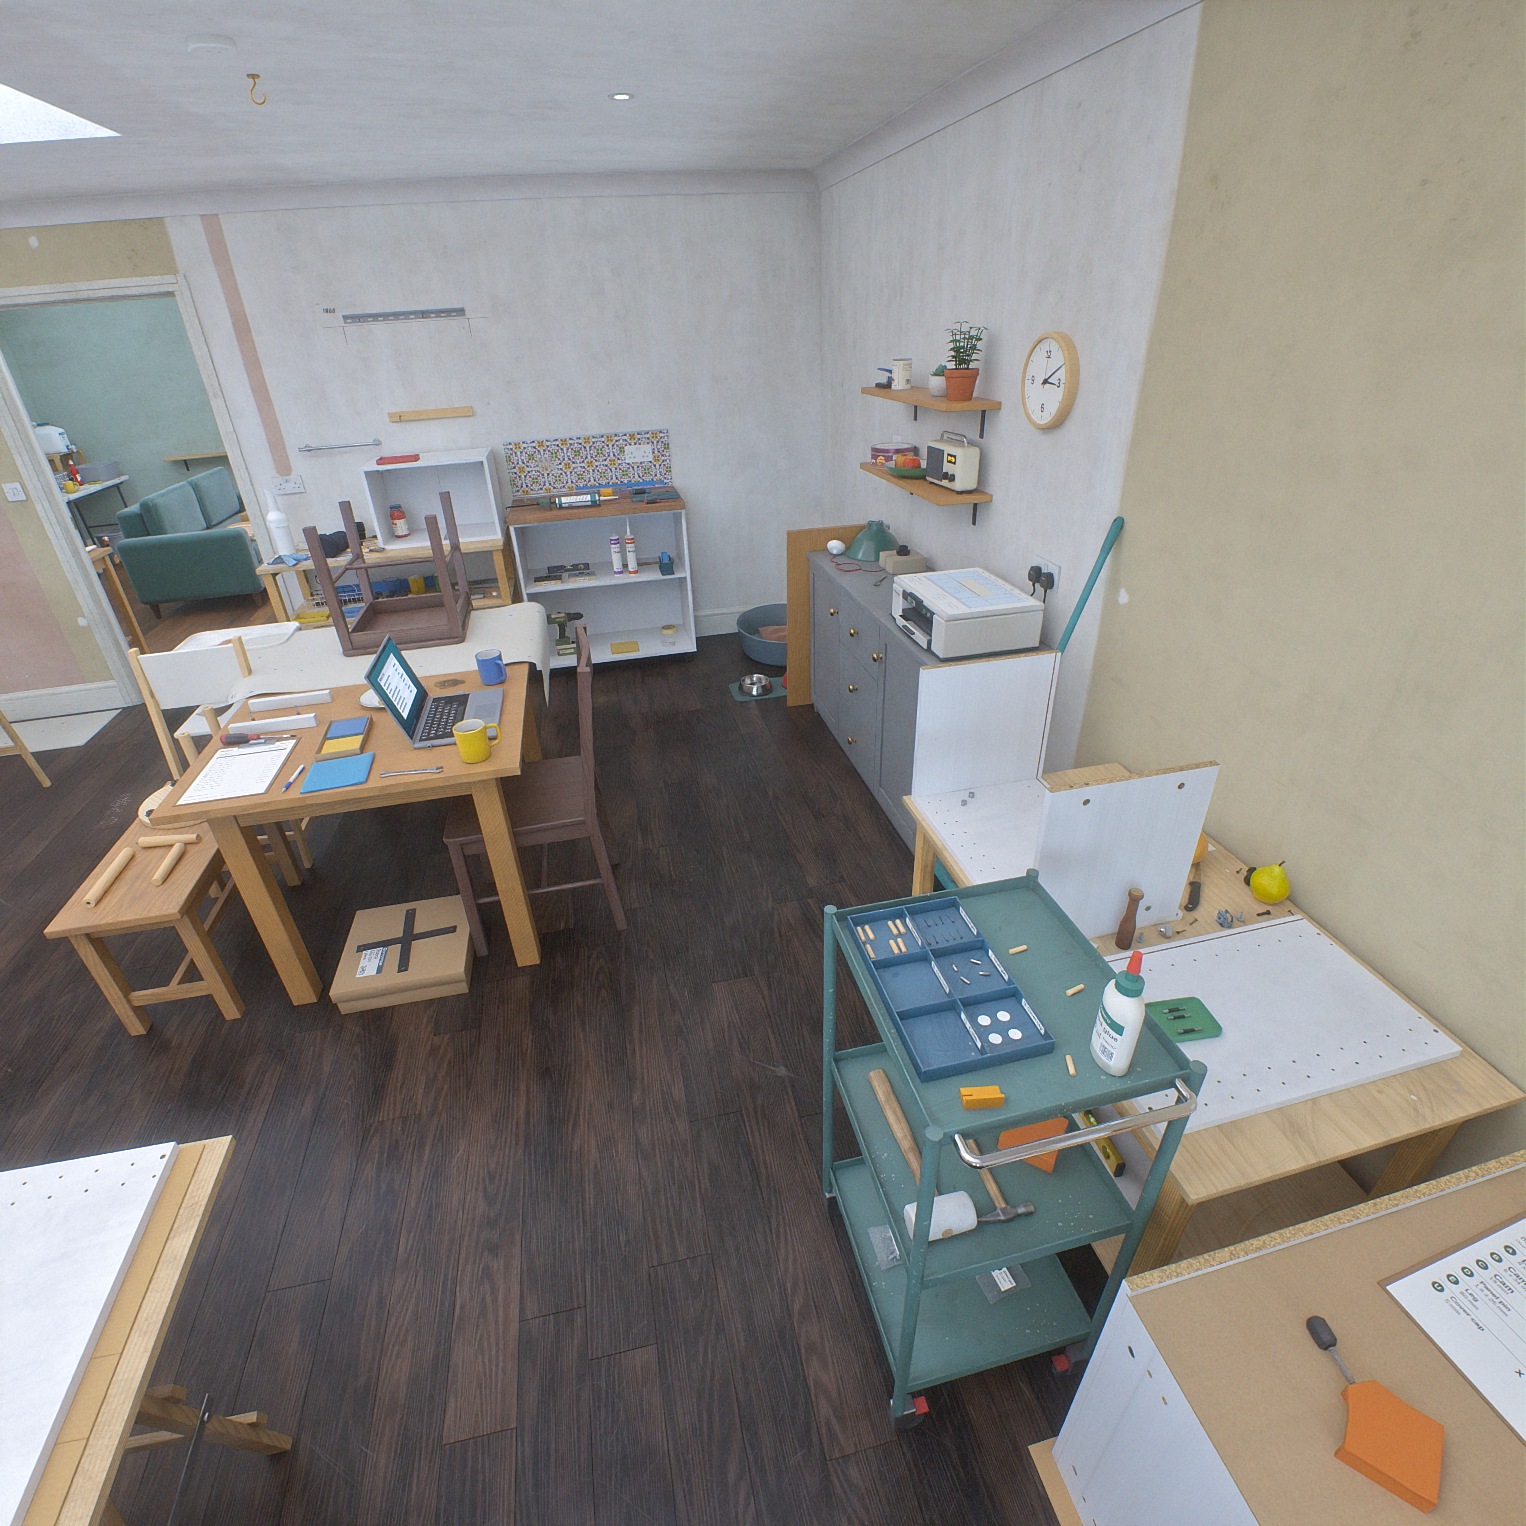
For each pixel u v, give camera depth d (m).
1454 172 1.151
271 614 5.727
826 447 4.447
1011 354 2.457
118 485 7.366
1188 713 1.927
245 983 2.426
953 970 1.202
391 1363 1.498
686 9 1.751
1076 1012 1.124
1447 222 1.175
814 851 2.918
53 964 2.526
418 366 3.909
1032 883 1.361
